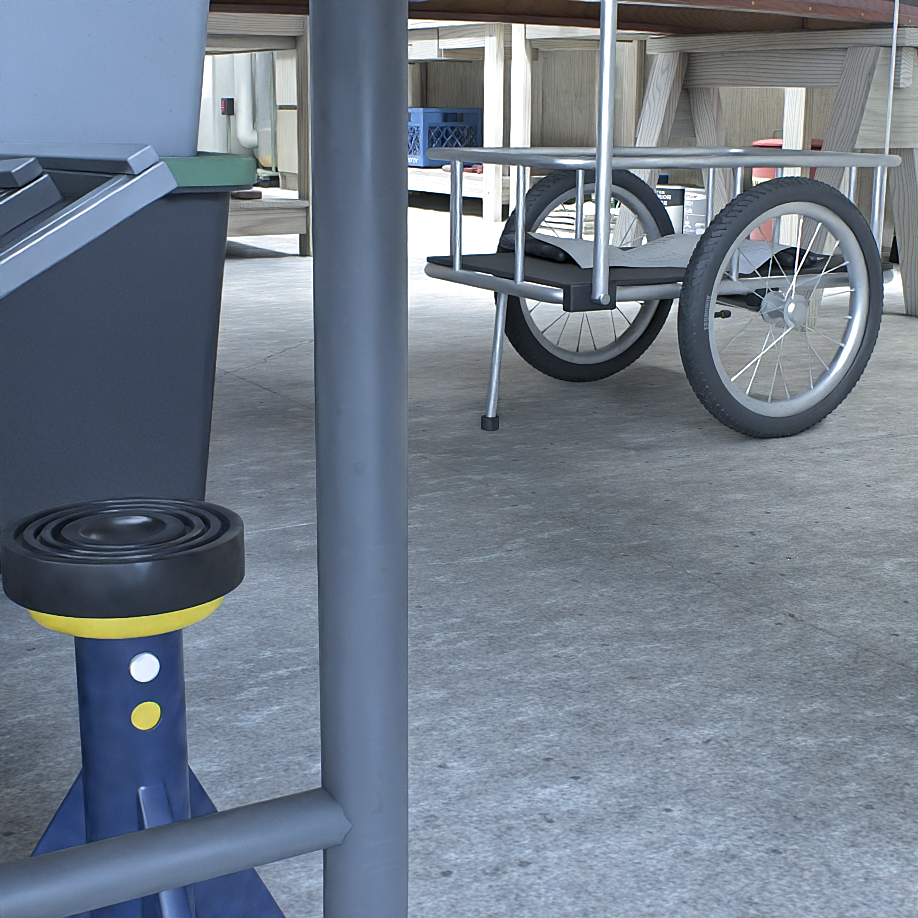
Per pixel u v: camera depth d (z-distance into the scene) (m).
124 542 0.658
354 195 0.334
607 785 1.097
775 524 1.777
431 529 1.746
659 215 2.649
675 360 2.891
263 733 1.182
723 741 1.173
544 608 1.478
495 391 2.260
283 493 1.899
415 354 2.934
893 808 1.062
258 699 1.249
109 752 0.681
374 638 0.360
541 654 1.356
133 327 1.557
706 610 1.476
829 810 1.059
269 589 1.529
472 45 6.053
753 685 1.286
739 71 3.645
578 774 1.114
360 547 0.354
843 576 1.584
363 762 0.368
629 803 1.069
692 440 2.213
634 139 6.085
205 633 1.401
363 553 0.355
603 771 1.120
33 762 1.125
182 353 1.594
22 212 0.896
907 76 3.210
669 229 2.666
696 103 3.915
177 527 0.681
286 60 7.855
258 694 1.259
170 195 1.534
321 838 0.369
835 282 2.292
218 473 1.997
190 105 1.549
